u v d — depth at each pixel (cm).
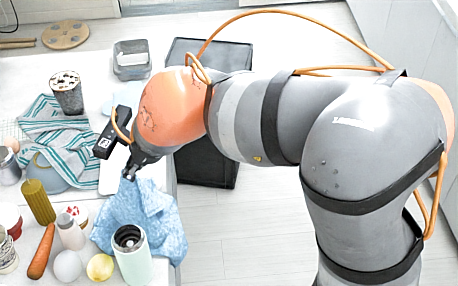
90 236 126.7
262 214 235.0
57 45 319.9
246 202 239.7
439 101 58.6
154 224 120.5
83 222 128.8
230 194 243.0
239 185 246.5
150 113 84.7
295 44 319.0
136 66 173.1
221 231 229.4
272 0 345.3
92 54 178.6
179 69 84.5
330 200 54.9
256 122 68.3
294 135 68.3
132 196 116.0
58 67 174.2
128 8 348.7
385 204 55.0
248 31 329.1
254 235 227.7
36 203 124.0
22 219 127.5
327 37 323.1
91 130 151.9
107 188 137.0
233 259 219.9
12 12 333.5
